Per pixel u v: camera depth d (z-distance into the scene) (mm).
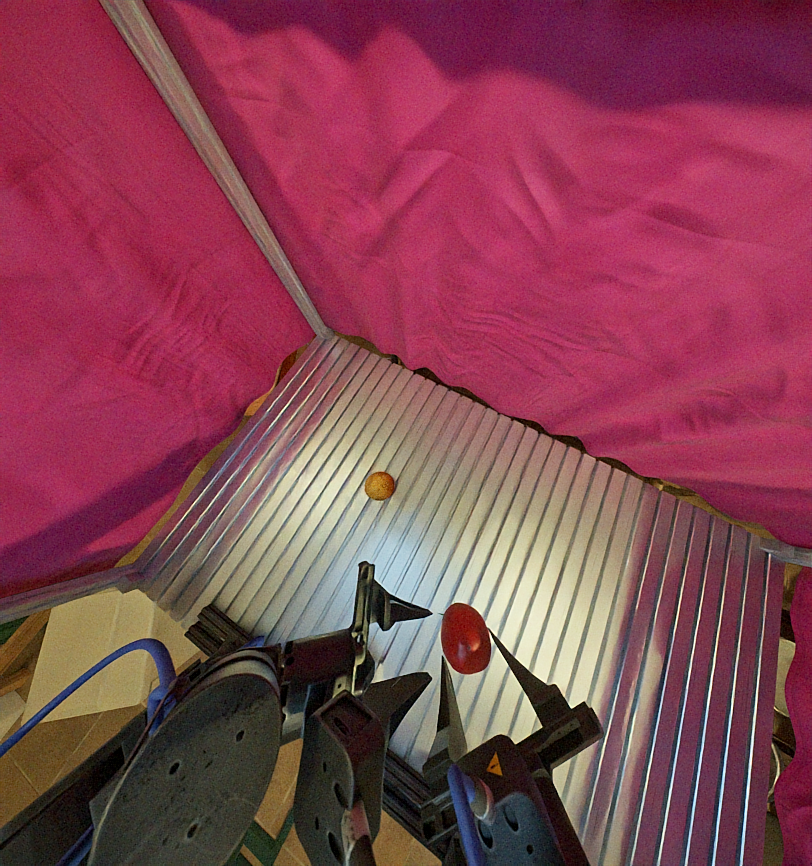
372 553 483
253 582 473
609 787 370
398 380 607
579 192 194
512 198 216
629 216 187
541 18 137
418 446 563
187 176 308
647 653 421
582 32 136
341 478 533
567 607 444
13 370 263
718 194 155
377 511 508
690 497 1274
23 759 1024
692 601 441
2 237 228
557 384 396
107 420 362
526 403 487
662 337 256
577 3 129
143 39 221
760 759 374
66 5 201
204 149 291
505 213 228
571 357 327
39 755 1027
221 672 122
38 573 380
